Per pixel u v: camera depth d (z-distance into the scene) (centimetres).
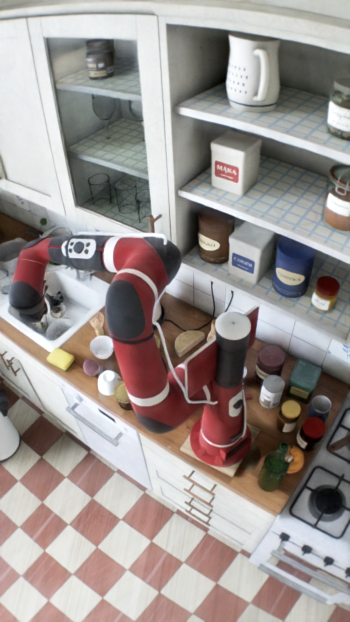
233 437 132.3
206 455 141.7
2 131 137.4
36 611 178.1
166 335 180.2
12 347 198.4
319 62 90.0
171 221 115.5
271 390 148.1
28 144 133.2
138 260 94.5
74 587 188.1
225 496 151.4
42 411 260.2
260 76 80.0
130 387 104.5
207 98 93.6
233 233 112.3
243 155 96.2
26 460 238.0
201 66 91.9
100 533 208.6
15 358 208.4
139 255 96.0
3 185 159.7
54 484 227.9
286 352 171.3
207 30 86.7
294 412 140.2
